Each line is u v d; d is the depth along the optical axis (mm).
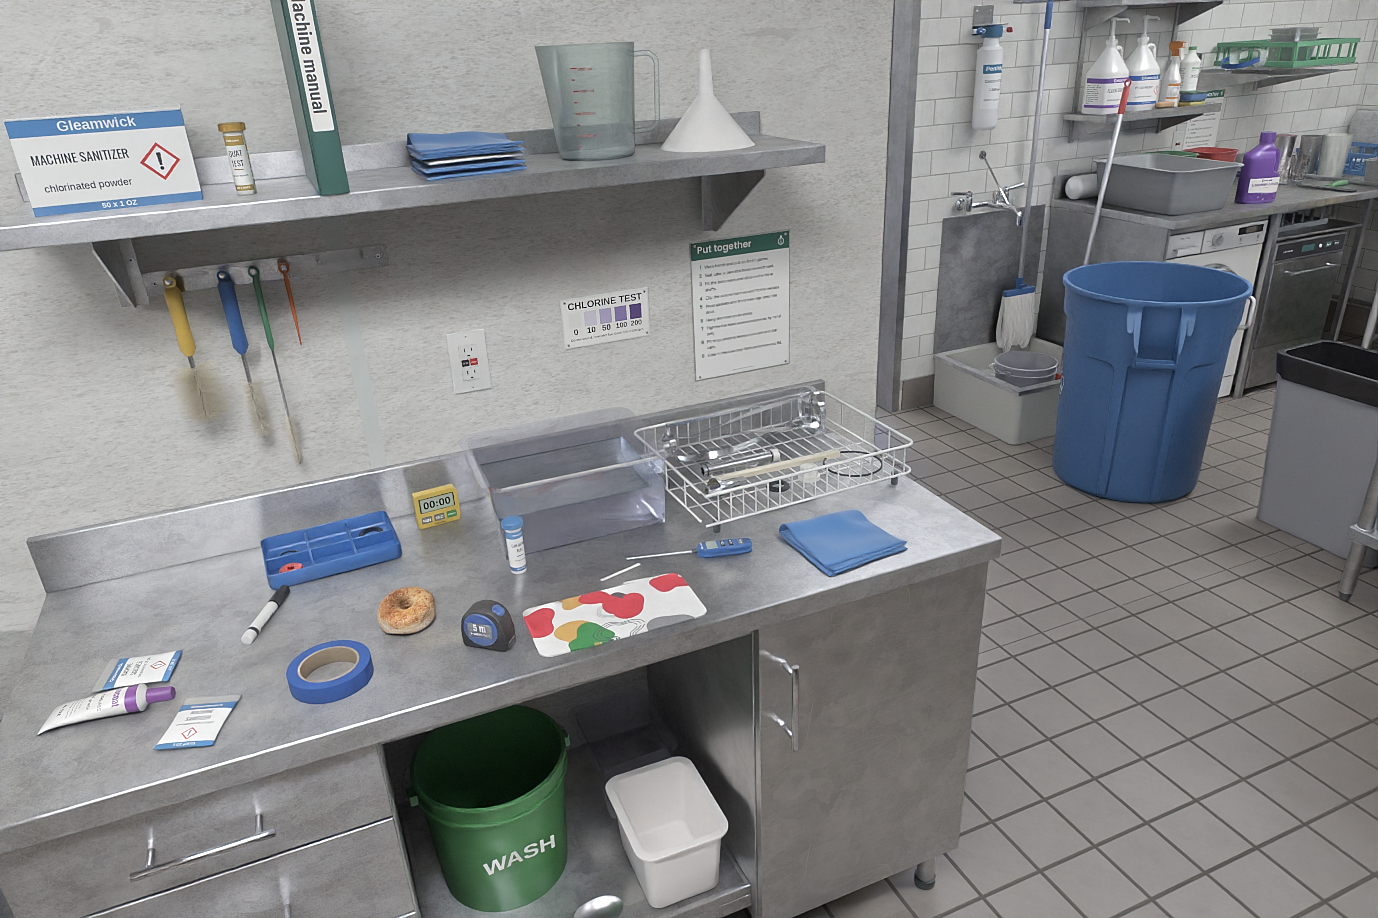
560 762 1692
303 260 1540
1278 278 4195
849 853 1778
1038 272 4476
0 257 1378
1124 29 4149
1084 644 2747
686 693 1887
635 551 1601
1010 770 2303
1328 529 3122
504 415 1787
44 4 1291
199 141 1424
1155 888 1976
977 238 4247
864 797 1733
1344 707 2454
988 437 4121
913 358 4365
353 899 1353
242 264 1506
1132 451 3420
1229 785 2229
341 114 1487
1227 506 3462
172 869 1170
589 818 1925
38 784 1150
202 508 1608
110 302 1456
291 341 1584
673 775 1859
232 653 1382
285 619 1458
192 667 1355
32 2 1285
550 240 1697
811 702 1582
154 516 1582
